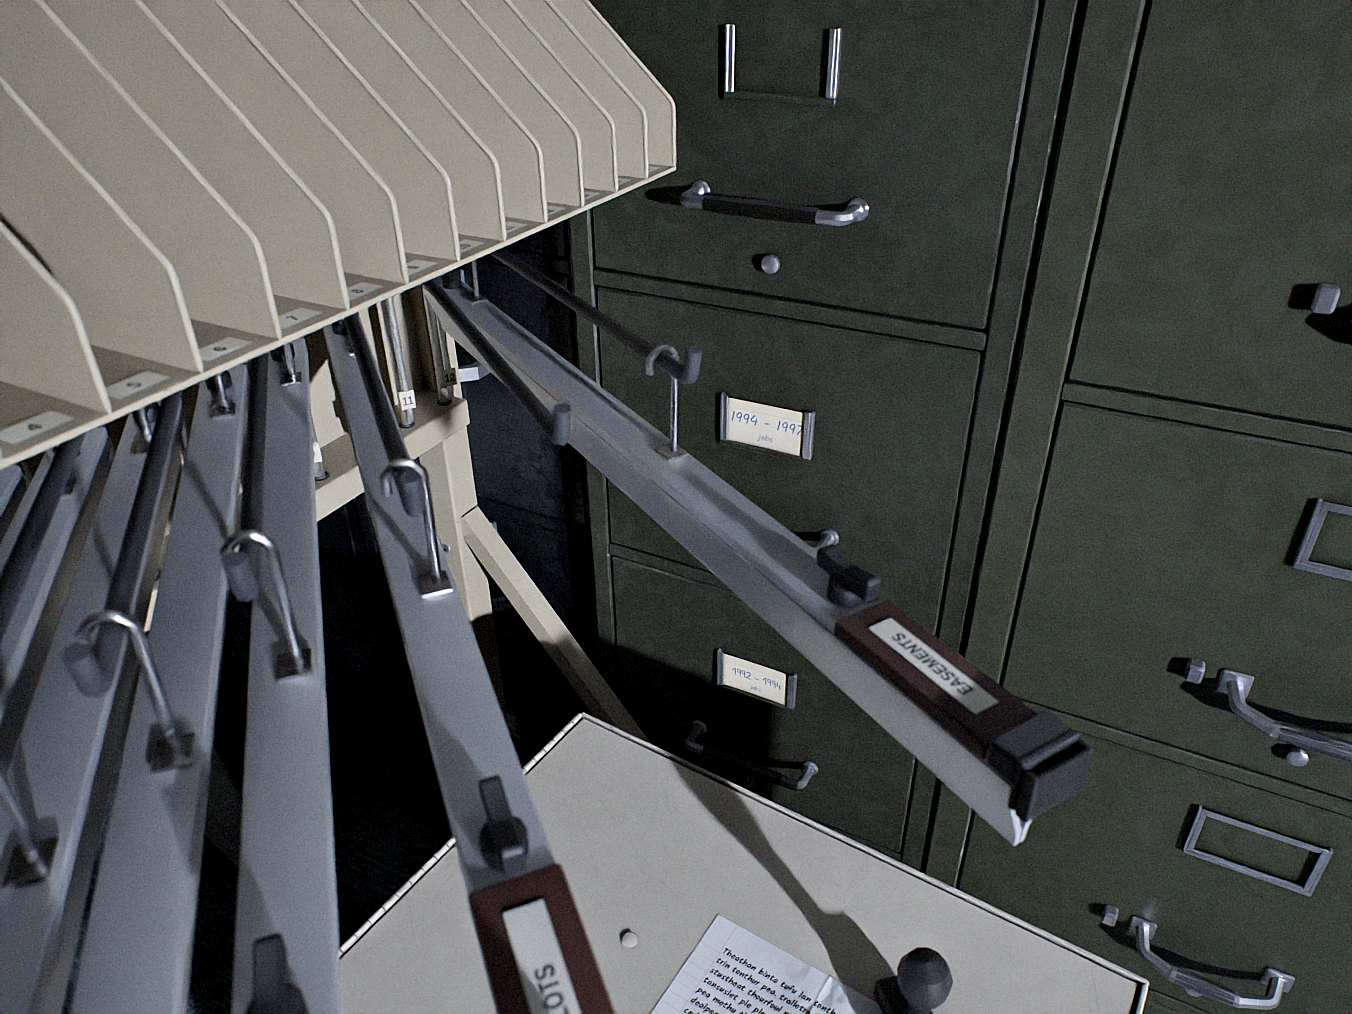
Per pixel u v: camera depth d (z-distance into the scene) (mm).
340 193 460
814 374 809
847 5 664
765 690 1009
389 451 406
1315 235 597
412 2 529
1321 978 849
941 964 557
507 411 1050
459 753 337
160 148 387
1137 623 773
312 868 298
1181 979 876
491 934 276
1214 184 609
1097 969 632
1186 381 671
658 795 760
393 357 807
